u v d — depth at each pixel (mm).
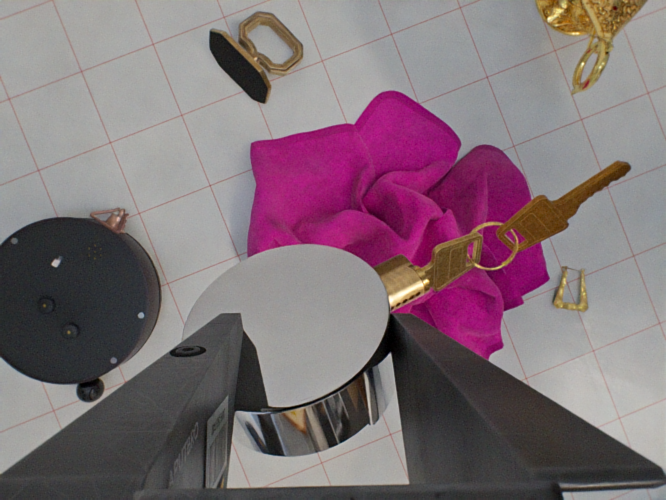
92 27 404
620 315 422
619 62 420
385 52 413
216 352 112
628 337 422
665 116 422
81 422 75
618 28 341
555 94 418
